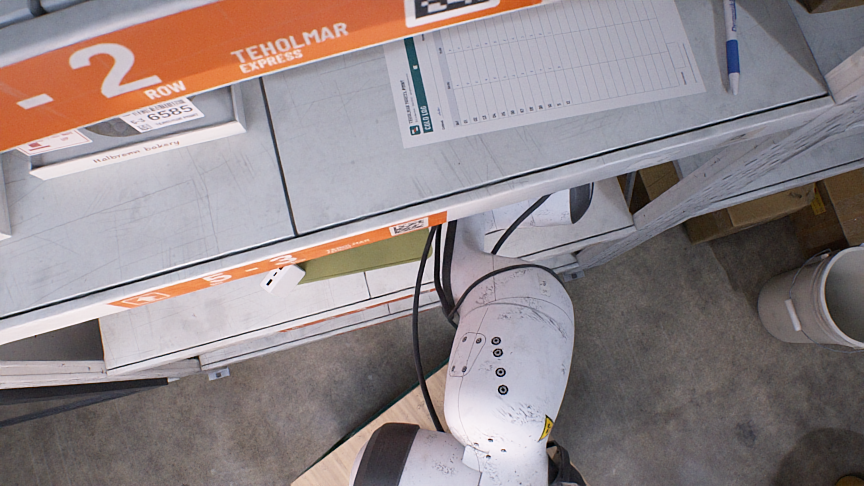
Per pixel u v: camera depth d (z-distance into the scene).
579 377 1.717
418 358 0.650
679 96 0.533
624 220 1.125
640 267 1.781
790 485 1.645
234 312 1.094
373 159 0.523
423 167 0.521
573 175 0.522
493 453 0.457
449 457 0.474
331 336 1.578
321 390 1.714
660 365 1.721
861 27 0.715
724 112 0.531
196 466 1.670
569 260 1.585
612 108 0.531
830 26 0.715
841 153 1.151
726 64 0.541
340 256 1.112
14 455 1.674
